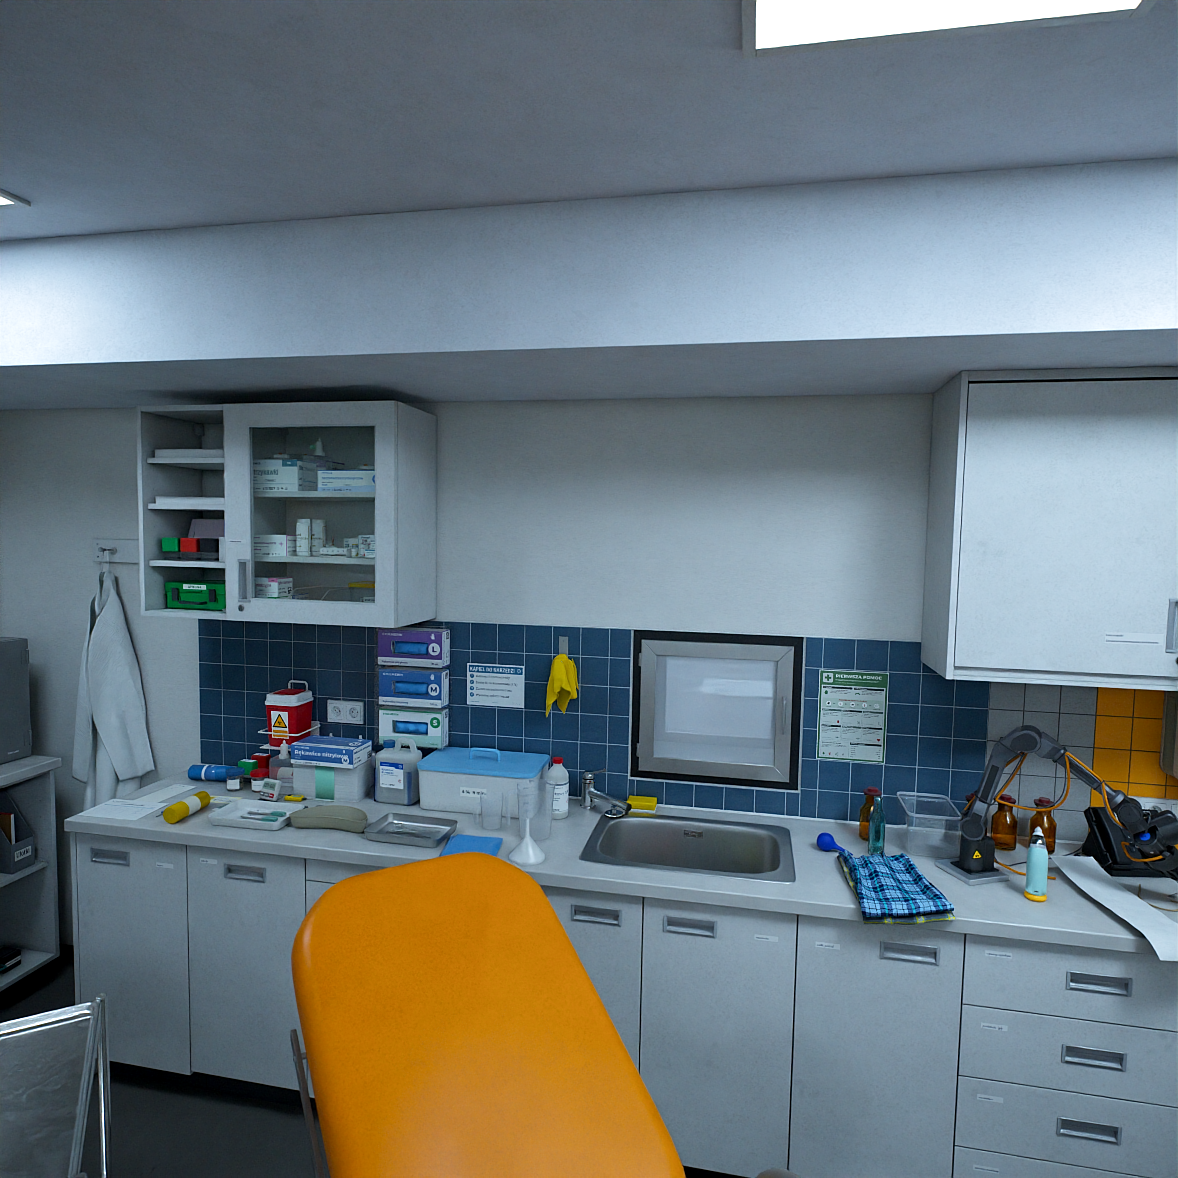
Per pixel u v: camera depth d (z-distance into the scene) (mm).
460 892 1612
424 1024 1348
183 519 2782
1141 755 2297
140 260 2094
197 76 1370
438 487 2703
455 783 2493
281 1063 2308
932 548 2296
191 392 2582
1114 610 1997
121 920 2393
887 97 1395
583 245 1847
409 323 1949
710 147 1586
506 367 2103
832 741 2475
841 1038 1963
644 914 2048
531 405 2615
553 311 1872
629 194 1811
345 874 2223
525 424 2624
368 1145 1170
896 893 1932
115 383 2446
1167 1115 1819
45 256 2154
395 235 1942
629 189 1784
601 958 2081
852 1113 1970
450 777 2495
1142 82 1336
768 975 1991
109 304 2123
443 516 2706
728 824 2443
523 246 1877
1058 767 2345
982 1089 1901
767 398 2457
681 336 1814
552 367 2093
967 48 1253
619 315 1840
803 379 2188
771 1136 2017
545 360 2010
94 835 2393
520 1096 1288
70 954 3155
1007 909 1915
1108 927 1834
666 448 2532
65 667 3072
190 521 2817
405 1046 1308
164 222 2028
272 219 1995
